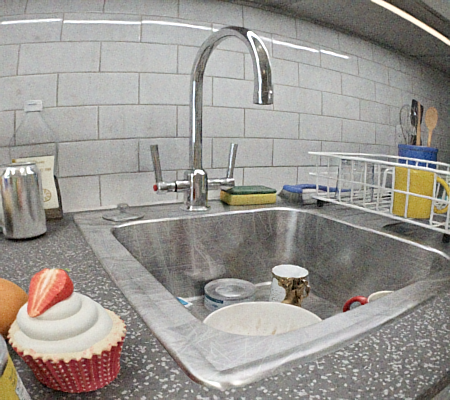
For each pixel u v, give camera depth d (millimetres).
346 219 581
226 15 644
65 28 524
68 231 510
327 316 554
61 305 172
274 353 217
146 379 193
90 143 620
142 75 619
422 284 309
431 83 1022
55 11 501
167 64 632
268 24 691
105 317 190
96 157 633
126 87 615
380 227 551
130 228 555
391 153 991
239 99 721
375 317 253
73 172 622
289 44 730
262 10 673
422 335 222
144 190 693
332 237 592
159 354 220
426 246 429
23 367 191
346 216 628
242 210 643
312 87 792
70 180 624
